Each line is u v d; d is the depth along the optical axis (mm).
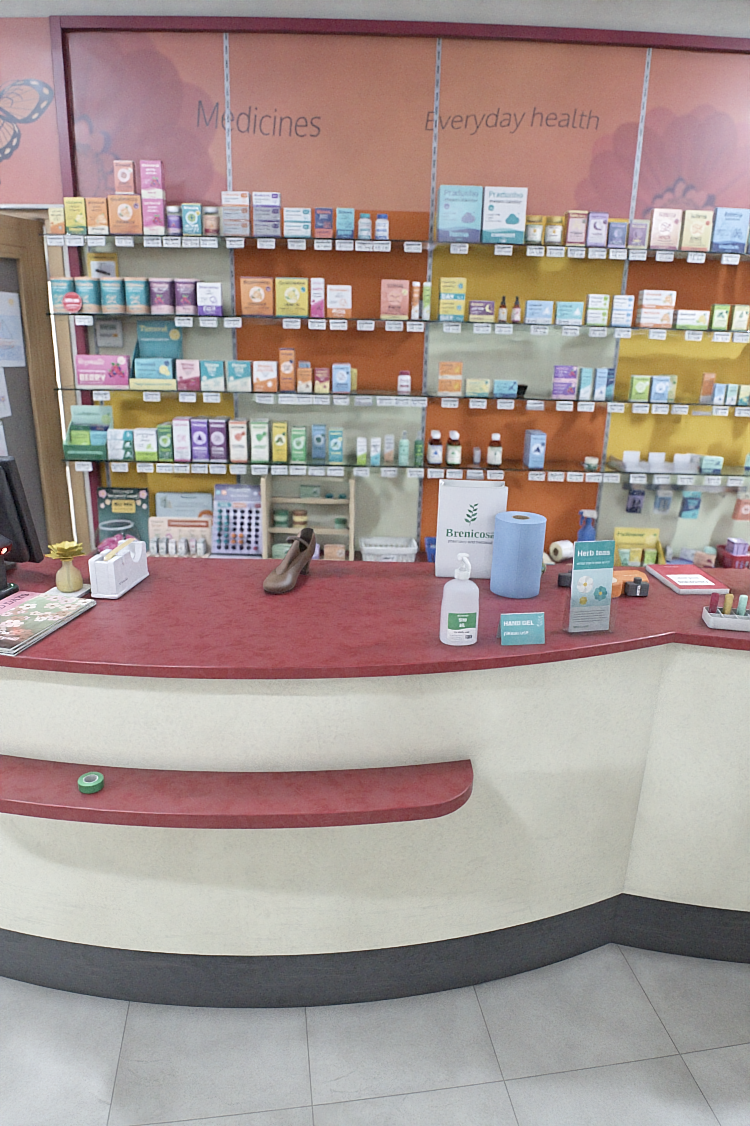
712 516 3461
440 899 1767
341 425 3311
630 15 2792
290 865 1670
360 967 1817
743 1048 1744
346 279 3111
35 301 3063
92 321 2915
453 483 2017
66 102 2851
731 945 1978
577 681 1666
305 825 1460
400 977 1850
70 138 2906
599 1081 1664
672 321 3000
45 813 1459
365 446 3112
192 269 3092
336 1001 1845
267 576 1993
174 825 1448
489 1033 1781
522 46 2832
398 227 3046
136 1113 1567
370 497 3420
